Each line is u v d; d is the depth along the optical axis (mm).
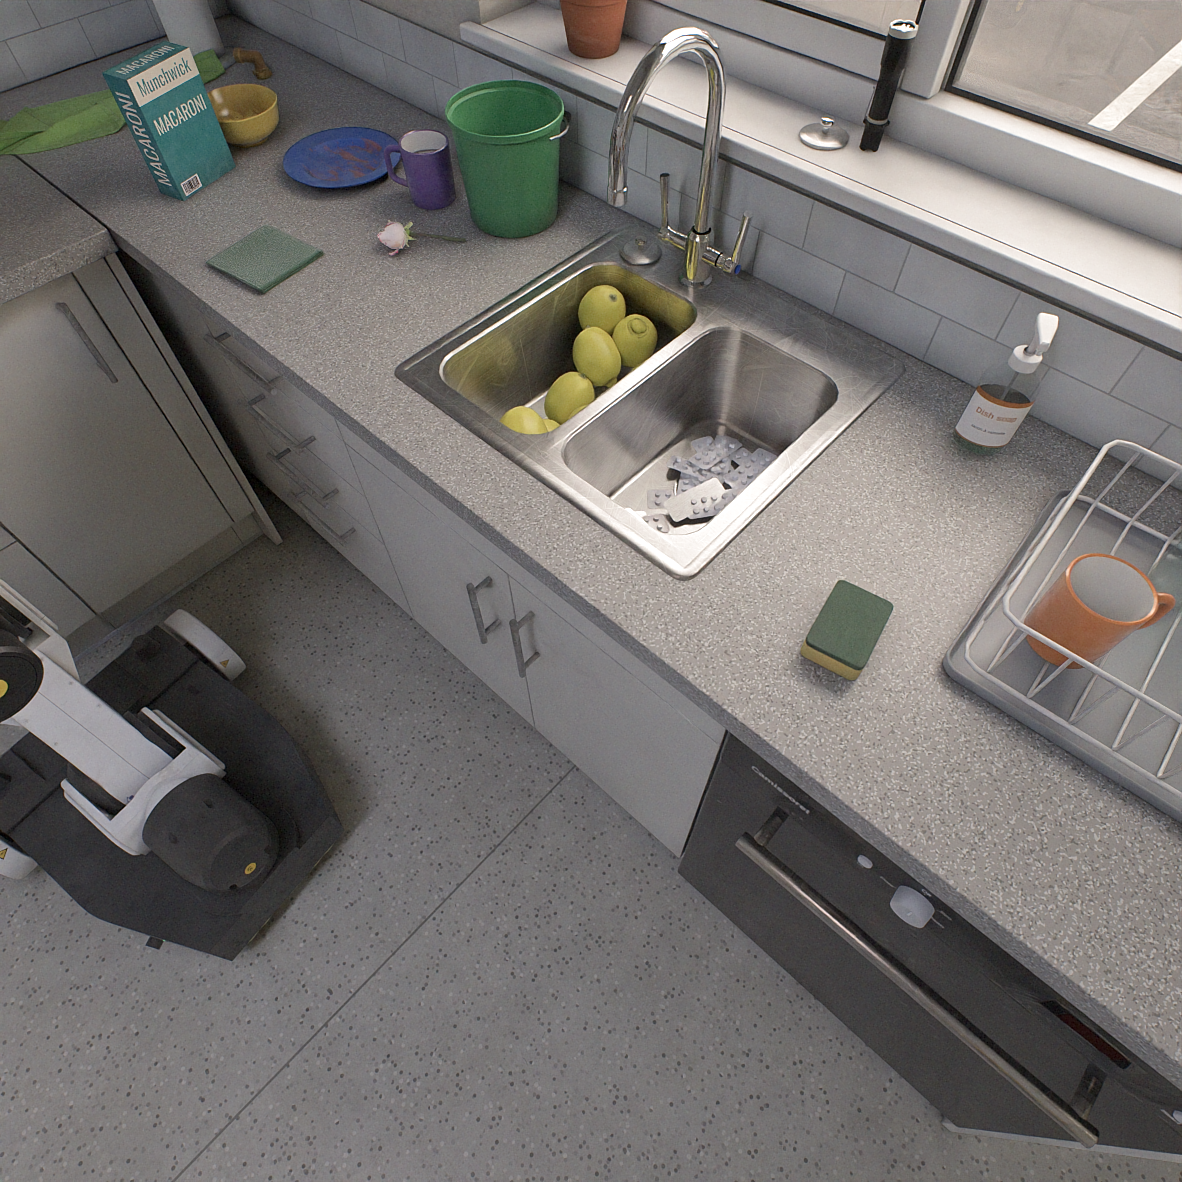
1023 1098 951
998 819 711
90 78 1563
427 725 1736
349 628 1880
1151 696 777
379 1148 1301
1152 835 703
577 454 1023
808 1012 1414
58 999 1428
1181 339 817
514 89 1194
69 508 1529
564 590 874
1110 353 893
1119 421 935
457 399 1026
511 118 1226
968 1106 1121
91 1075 1361
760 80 1120
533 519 913
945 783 731
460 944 1480
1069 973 639
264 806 1441
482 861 1567
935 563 876
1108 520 904
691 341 1094
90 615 1711
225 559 1998
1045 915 664
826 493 935
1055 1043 793
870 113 988
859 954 1036
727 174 1100
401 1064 1369
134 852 1302
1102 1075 765
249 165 1370
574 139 1261
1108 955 647
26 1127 1318
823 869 935
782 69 1087
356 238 1242
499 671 1477
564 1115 1327
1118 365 895
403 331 1110
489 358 1141
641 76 830
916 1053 1134
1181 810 712
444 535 1183
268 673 1810
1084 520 878
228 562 1992
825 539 895
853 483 944
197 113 1263
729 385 1185
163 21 1518
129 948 1477
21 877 1486
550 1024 1404
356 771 1675
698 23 1131
